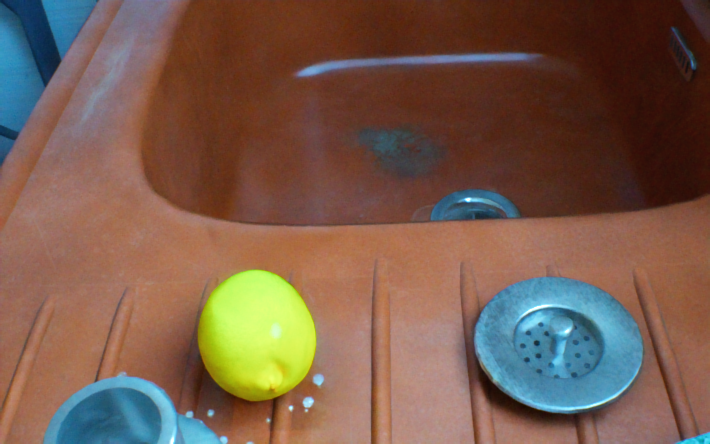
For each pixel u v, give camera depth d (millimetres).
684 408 325
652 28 682
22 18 1106
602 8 773
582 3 792
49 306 396
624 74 753
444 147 765
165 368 364
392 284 395
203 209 650
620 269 392
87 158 494
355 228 429
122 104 539
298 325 322
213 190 684
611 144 745
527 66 851
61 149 504
